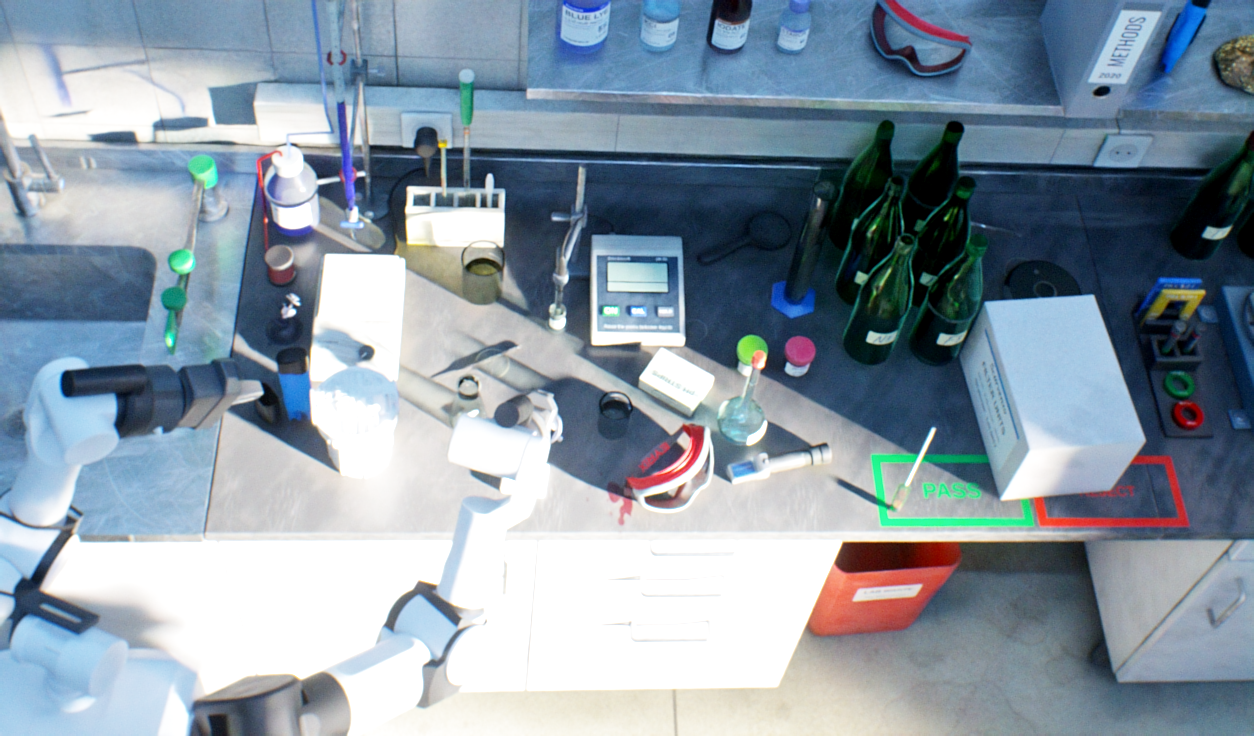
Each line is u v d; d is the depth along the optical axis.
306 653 2.789
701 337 2.607
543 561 2.530
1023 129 2.680
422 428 2.444
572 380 2.528
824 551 2.558
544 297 2.622
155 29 2.446
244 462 2.374
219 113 2.613
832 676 3.191
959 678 3.218
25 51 2.469
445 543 2.456
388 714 1.919
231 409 2.427
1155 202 2.906
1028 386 2.418
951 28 2.426
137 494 2.322
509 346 2.555
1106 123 2.705
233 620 2.653
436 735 3.028
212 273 2.578
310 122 2.564
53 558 1.970
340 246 2.640
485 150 2.730
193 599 2.575
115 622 2.633
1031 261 2.754
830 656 3.217
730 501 2.425
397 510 2.353
